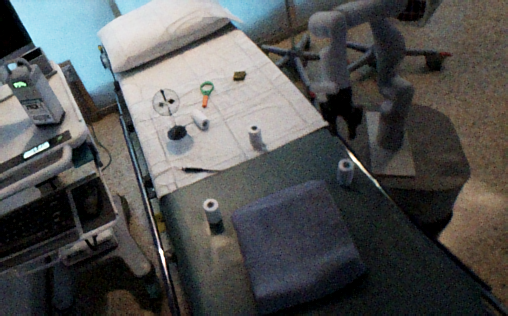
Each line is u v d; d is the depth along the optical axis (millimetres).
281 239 913
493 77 1447
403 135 1163
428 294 657
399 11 863
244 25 2382
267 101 1315
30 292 1781
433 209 1104
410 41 1819
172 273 1682
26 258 1034
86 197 1063
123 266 1843
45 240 1063
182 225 1145
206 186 1204
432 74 1611
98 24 2401
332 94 866
